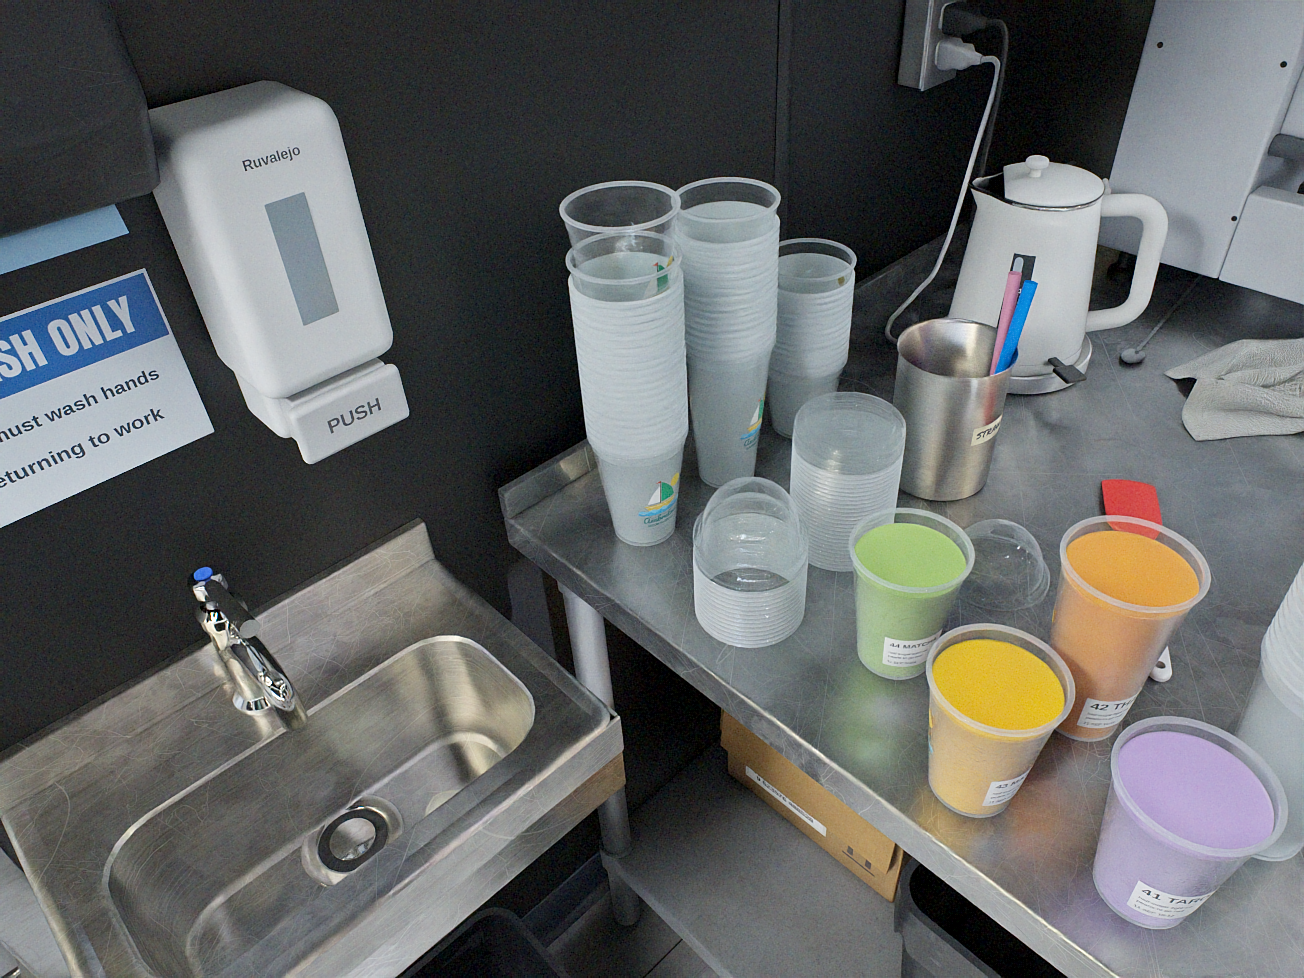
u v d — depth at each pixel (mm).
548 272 910
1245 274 1159
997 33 1274
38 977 852
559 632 1178
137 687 781
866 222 1254
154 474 724
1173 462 984
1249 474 963
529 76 800
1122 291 1268
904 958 1053
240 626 681
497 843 744
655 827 1384
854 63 1092
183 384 708
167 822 753
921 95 1214
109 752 787
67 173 517
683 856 1347
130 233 639
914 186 1298
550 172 859
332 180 624
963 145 1340
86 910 681
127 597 753
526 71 796
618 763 828
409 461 893
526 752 767
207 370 718
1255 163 1095
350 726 847
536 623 1137
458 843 709
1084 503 941
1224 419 1032
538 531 950
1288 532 895
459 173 794
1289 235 1104
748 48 964
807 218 1160
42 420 651
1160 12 1093
